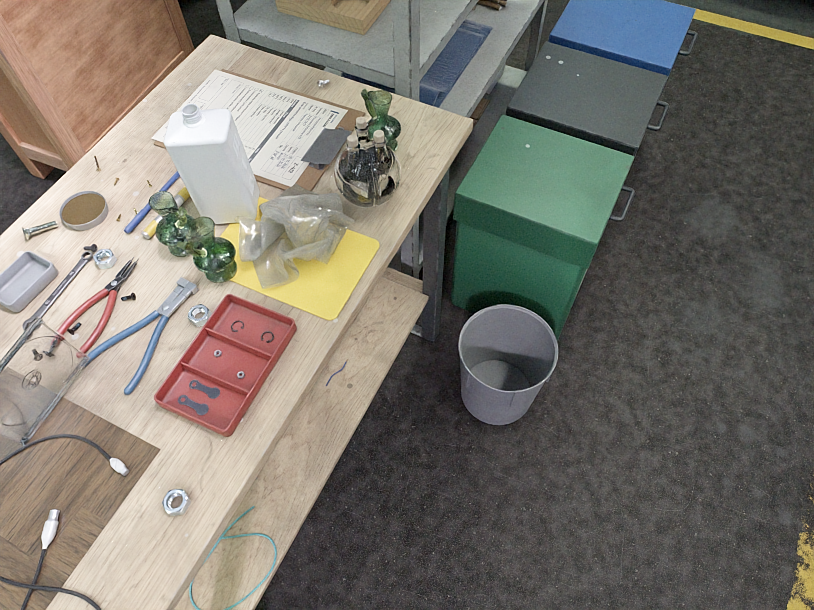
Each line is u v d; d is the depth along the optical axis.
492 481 1.611
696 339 1.821
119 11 1.966
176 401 0.874
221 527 0.799
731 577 1.484
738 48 2.512
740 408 1.707
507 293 1.709
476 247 1.608
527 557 1.514
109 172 1.109
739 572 1.490
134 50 2.077
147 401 0.878
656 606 1.454
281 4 1.331
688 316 1.862
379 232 1.030
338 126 1.157
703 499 1.581
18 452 0.837
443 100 1.707
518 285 1.656
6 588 0.751
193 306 0.941
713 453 1.643
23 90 1.755
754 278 1.930
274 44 1.315
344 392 1.477
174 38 2.232
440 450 1.656
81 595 0.743
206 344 0.921
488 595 1.471
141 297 0.969
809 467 1.620
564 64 1.708
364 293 0.970
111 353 0.918
